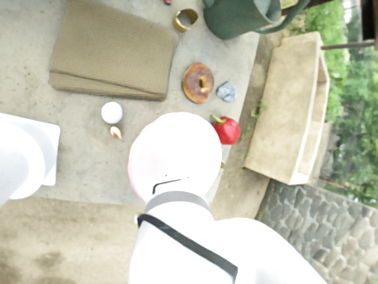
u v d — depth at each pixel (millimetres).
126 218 1157
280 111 1635
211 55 389
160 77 305
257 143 1823
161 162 245
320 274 1396
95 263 1029
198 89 361
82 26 188
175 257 75
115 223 1104
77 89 223
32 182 159
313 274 51
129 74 265
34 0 137
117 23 220
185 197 135
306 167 1957
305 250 1697
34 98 185
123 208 1125
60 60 184
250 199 2300
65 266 856
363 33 186
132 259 80
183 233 94
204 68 352
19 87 164
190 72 338
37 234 714
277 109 1672
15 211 615
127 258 1228
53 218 790
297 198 2055
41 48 171
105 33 217
